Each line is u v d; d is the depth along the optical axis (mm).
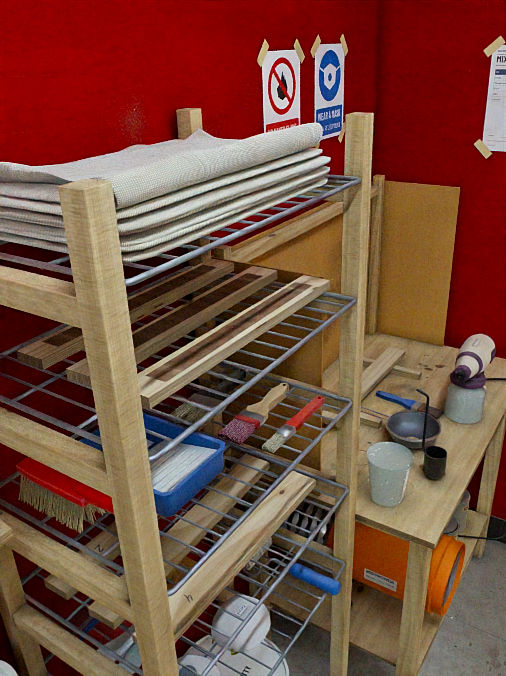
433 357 2096
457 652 1964
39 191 731
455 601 2145
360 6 1779
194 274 1224
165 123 1209
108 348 614
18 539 927
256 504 961
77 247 579
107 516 1317
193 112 1188
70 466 751
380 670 1919
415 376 1963
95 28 1020
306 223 1668
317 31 1610
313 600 1913
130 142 1143
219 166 783
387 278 2182
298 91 1592
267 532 1185
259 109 1466
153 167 697
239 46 1351
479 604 2128
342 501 1351
